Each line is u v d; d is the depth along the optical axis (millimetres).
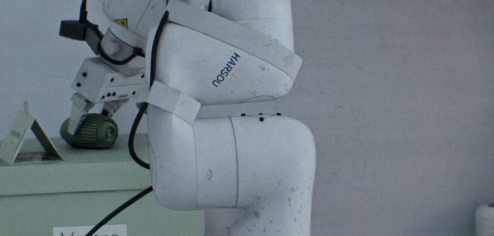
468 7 2114
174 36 1317
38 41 2066
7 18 2059
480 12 2117
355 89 2114
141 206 1738
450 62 2121
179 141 1300
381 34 2108
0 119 2074
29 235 1731
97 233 1737
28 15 2061
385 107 2121
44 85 2074
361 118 2120
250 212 1343
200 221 1746
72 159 1766
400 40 2111
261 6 1335
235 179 1308
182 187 1303
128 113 2089
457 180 2143
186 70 1312
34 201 1726
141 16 1722
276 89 1345
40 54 2069
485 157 2142
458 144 2137
